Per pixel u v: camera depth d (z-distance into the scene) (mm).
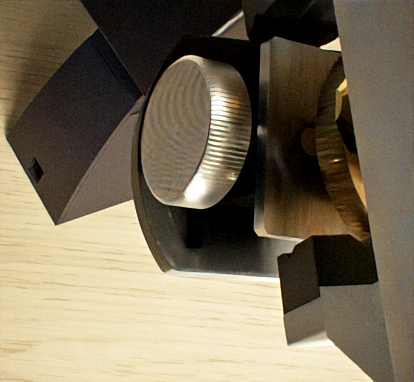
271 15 161
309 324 143
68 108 438
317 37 171
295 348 435
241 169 158
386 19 104
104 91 424
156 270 444
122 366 410
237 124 155
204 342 426
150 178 168
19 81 496
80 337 413
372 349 123
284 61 166
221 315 437
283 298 152
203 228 178
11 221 442
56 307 420
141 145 173
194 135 157
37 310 417
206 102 155
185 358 419
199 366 418
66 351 408
